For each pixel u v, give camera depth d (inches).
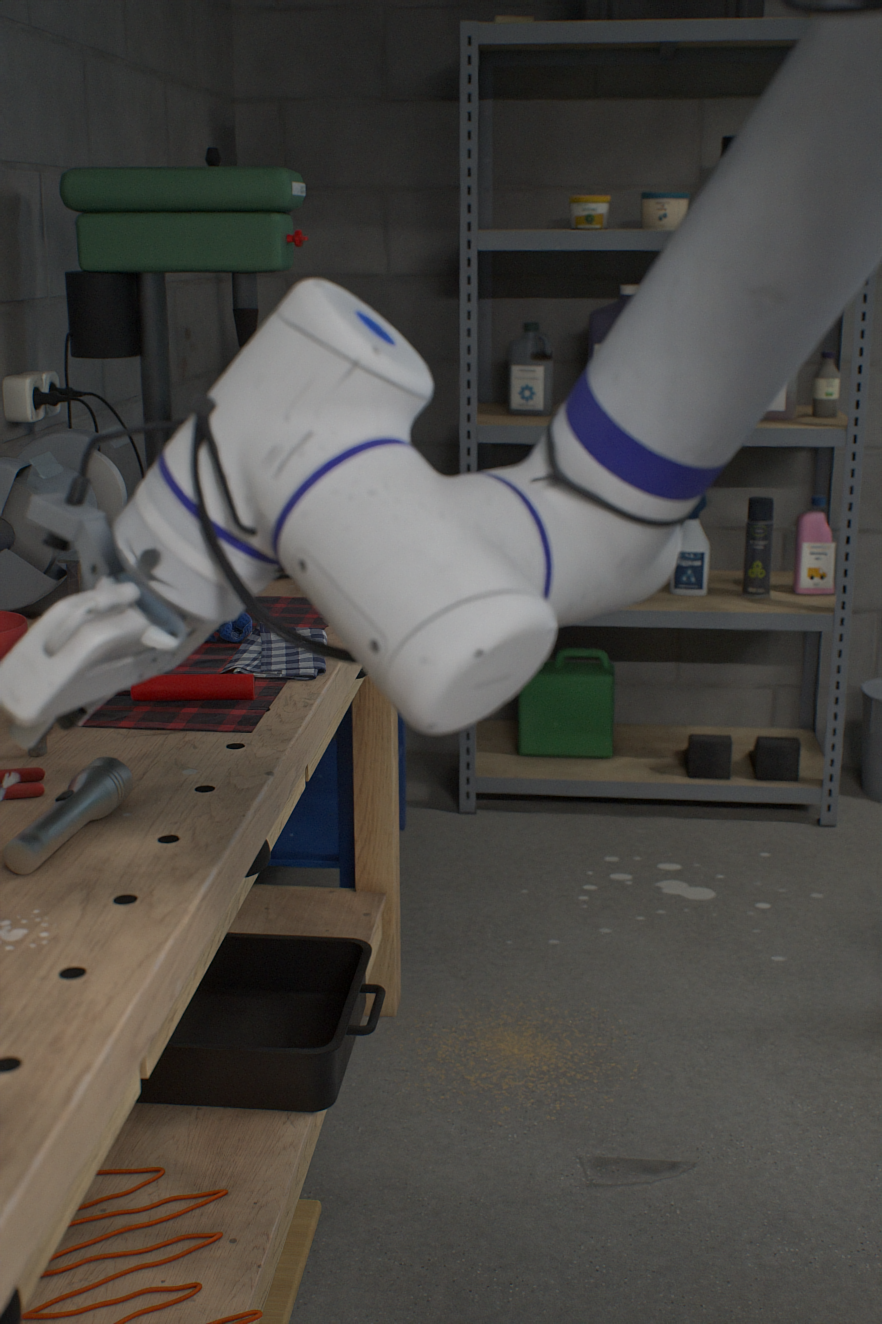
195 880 47.02
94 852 49.16
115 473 85.03
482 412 144.76
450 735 162.86
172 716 62.76
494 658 31.19
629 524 34.41
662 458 33.14
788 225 29.50
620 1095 98.52
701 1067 101.79
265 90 147.09
